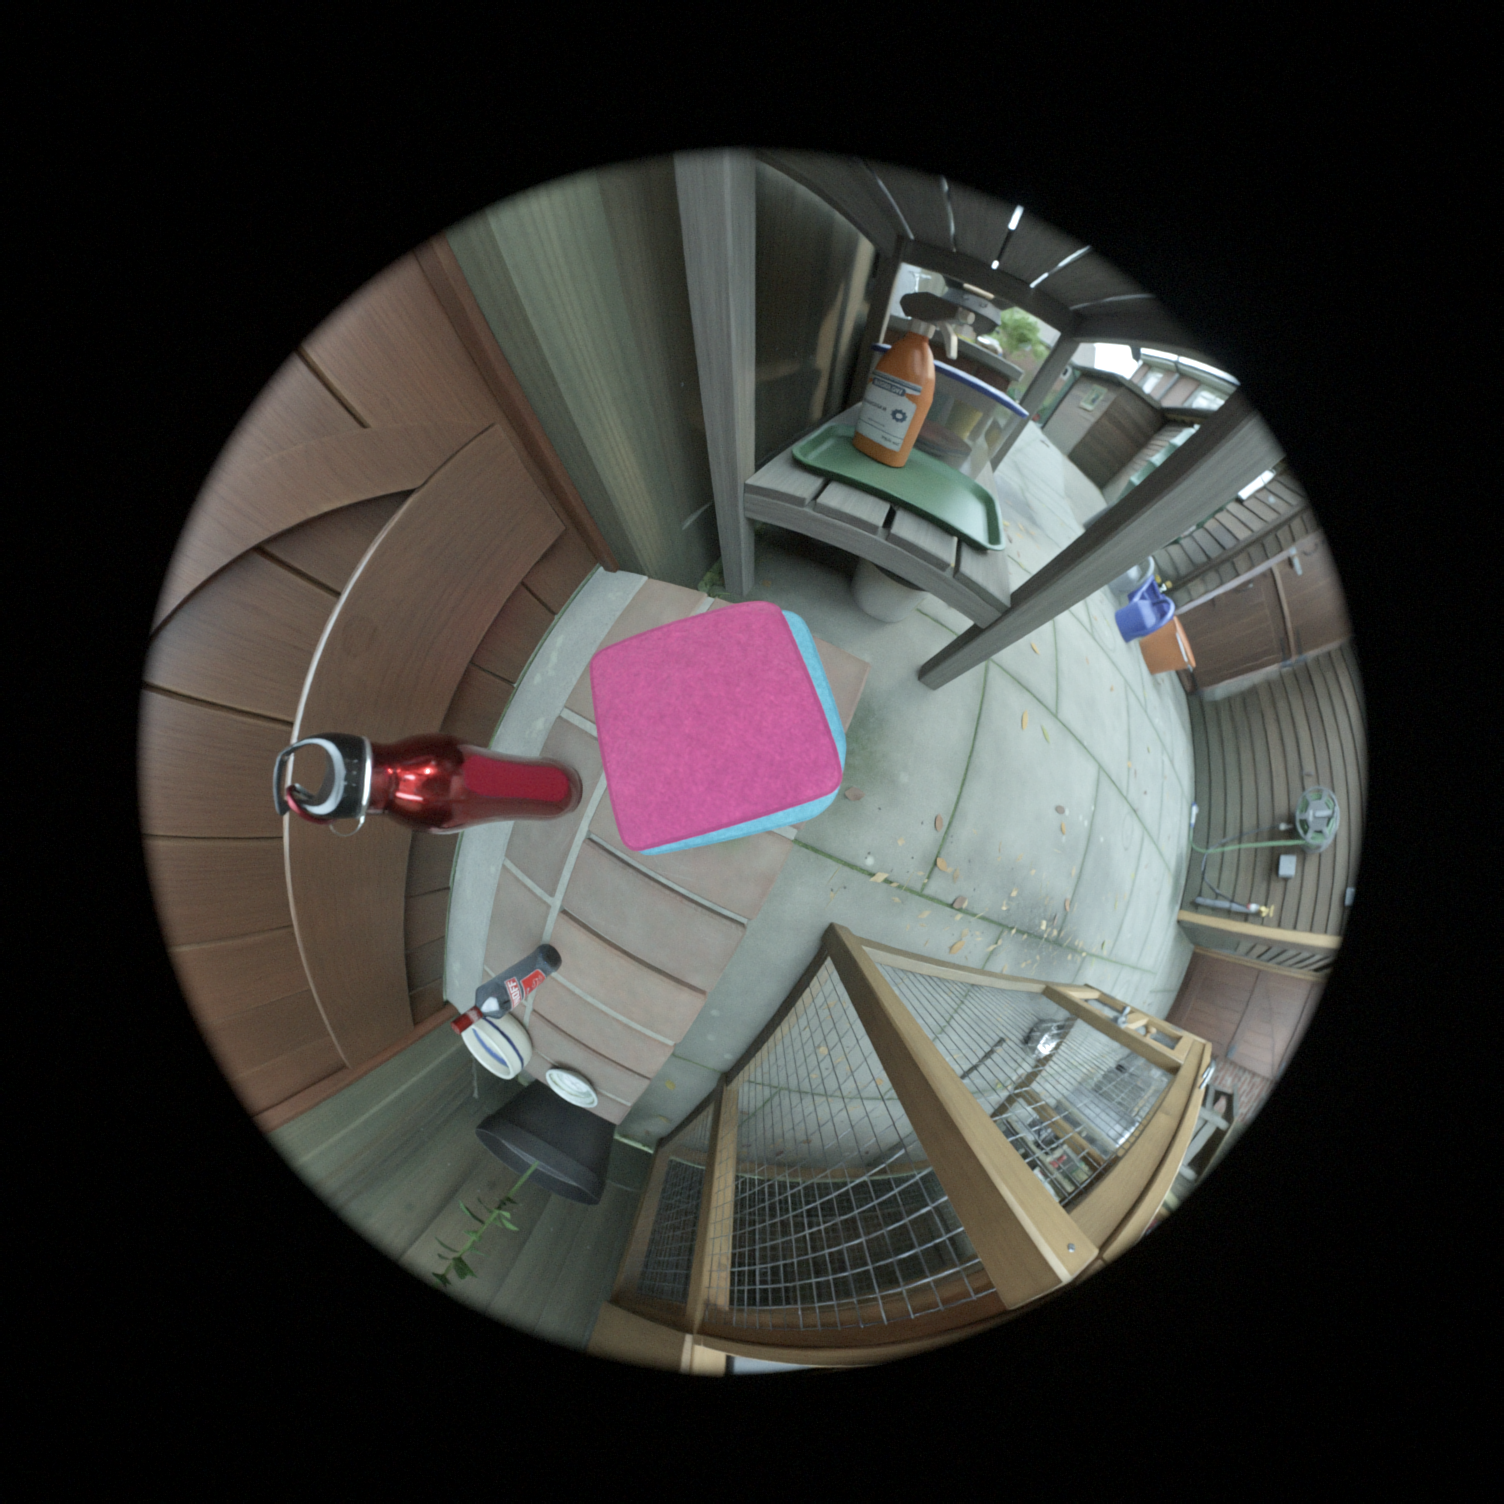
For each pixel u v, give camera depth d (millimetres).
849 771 426
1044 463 788
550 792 204
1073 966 348
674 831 253
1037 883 391
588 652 285
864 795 414
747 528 315
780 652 277
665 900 250
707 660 275
